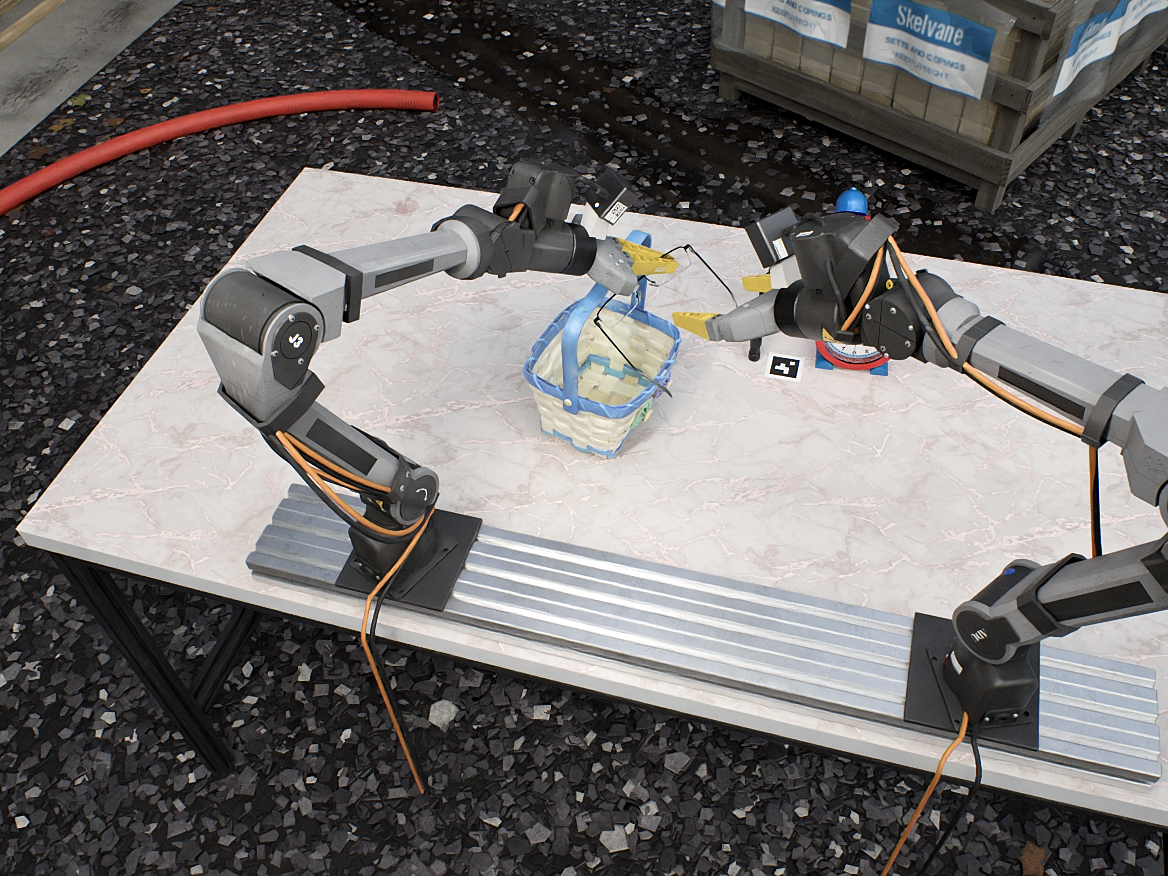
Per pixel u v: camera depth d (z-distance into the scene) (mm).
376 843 1720
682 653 1063
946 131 2737
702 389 1360
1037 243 2707
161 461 1315
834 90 2903
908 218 2798
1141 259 2649
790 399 1342
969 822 1700
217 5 3862
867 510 1217
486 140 3139
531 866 1685
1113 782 974
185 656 1976
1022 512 1205
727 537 1199
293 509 1202
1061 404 731
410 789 1777
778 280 946
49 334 2622
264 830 1742
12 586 2094
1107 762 956
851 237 836
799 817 1721
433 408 1357
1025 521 1196
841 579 1154
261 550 1172
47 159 3191
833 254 854
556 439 1312
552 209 1031
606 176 1067
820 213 2821
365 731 1851
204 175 3072
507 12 3705
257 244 1612
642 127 3152
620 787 1764
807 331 921
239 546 1219
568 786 1768
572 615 1091
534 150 3091
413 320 1475
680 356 1403
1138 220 2759
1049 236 2725
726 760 1794
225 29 3710
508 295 1503
